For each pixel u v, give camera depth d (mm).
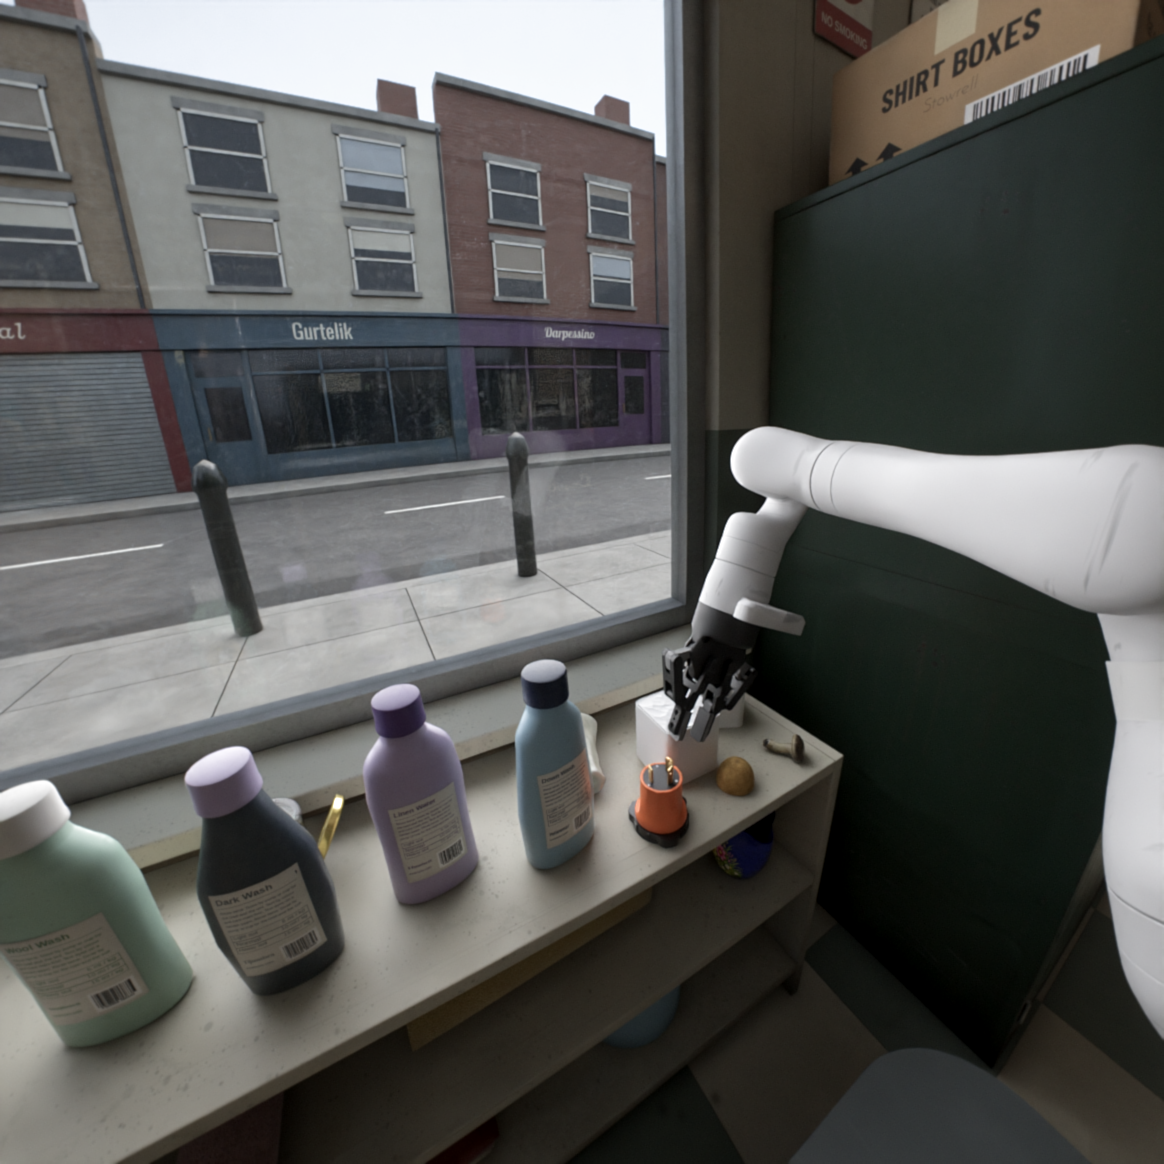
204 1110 301
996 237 510
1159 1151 563
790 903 759
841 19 746
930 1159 415
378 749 417
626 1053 658
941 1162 412
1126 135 402
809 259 731
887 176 600
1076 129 431
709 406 835
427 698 710
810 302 746
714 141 701
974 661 620
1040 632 544
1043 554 236
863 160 679
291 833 364
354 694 658
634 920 648
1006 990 634
